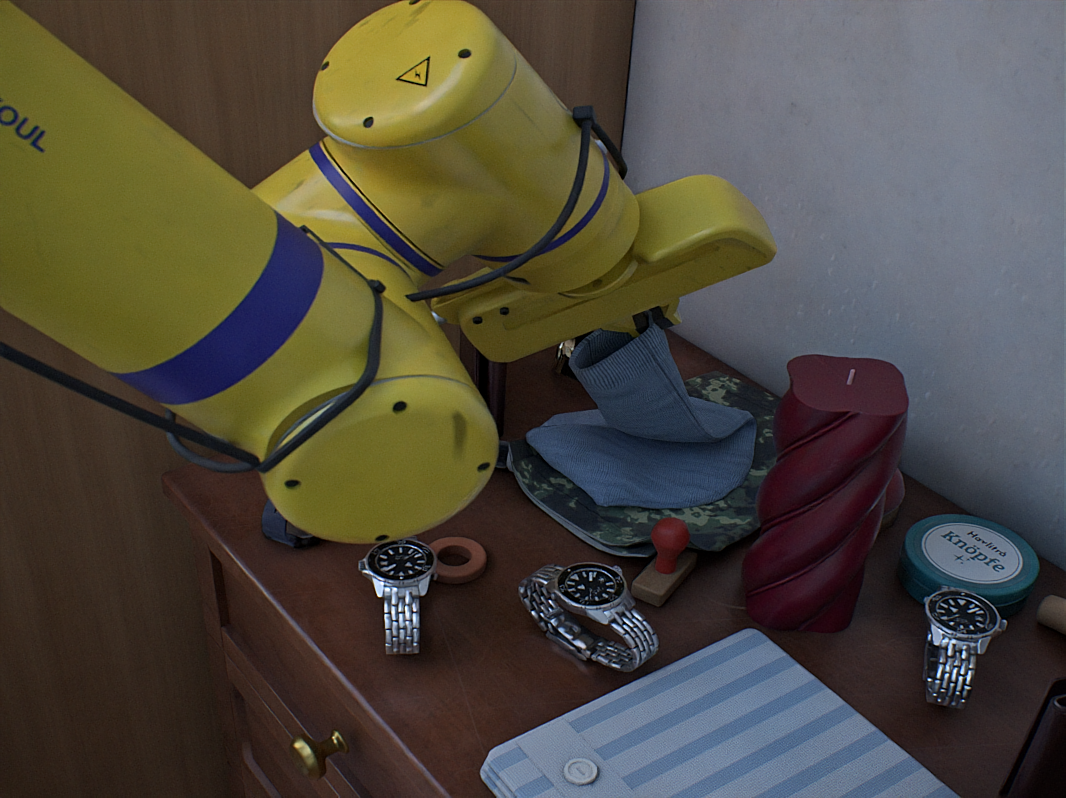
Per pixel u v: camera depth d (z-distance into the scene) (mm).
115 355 494
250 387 513
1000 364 890
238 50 870
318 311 519
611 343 916
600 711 751
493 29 627
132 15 815
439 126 612
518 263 614
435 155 628
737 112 1007
